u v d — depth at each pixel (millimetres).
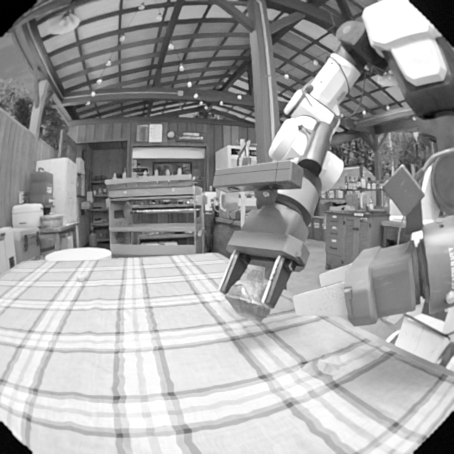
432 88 276
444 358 244
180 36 3111
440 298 159
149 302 534
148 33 2879
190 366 306
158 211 2282
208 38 3518
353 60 496
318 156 358
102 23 2191
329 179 418
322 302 238
